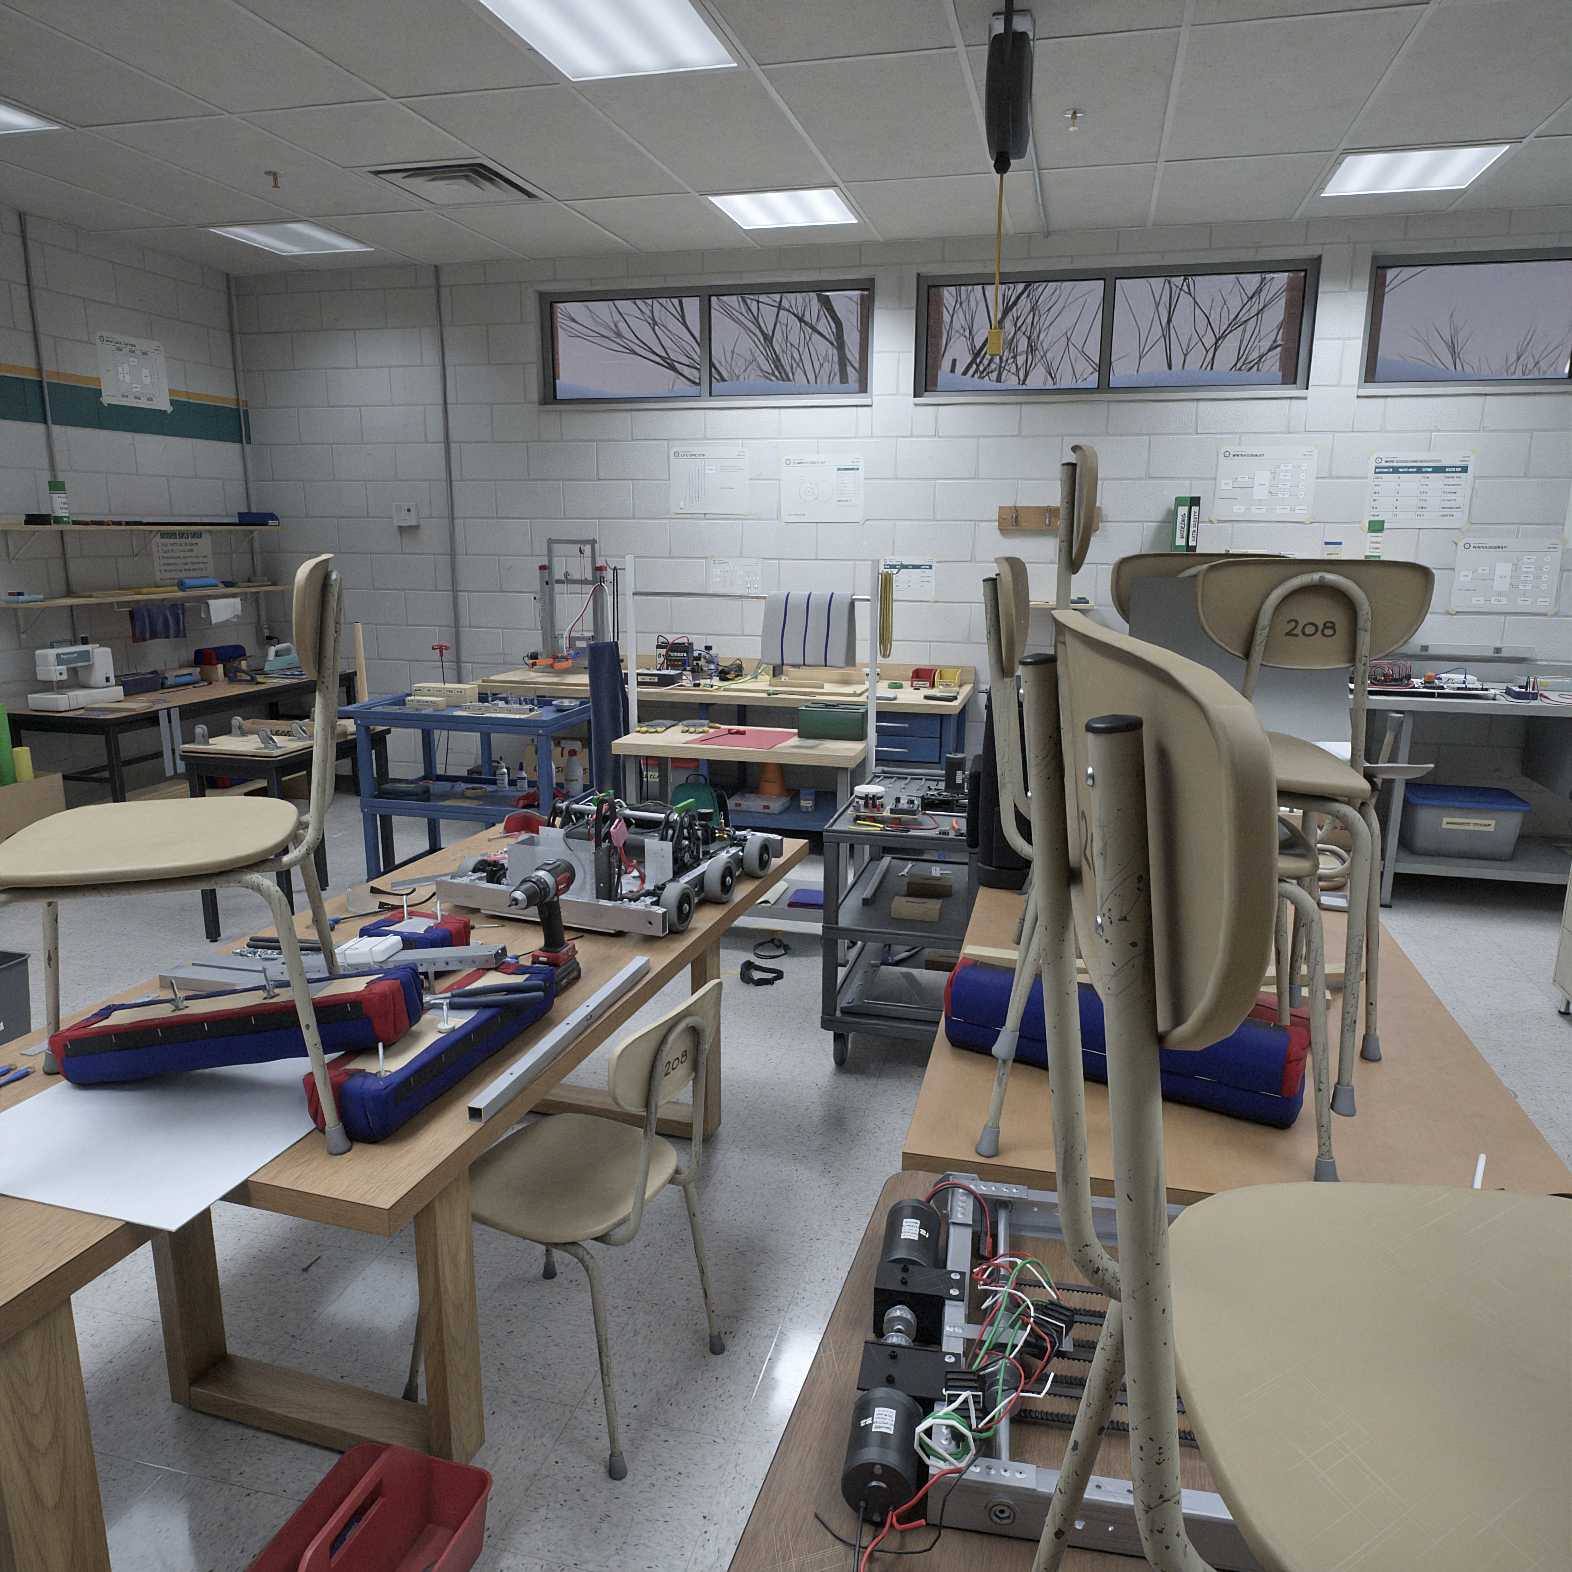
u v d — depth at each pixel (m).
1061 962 0.621
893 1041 3.597
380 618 6.595
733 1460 1.979
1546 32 3.149
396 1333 2.283
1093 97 3.648
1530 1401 0.556
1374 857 1.820
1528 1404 0.554
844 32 3.181
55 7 3.062
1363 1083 1.769
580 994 2.095
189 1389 2.063
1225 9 3.022
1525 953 4.388
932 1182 1.493
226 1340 2.260
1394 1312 0.617
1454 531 5.168
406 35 3.222
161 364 5.904
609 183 4.606
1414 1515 0.488
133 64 3.440
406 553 6.469
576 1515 1.867
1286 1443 0.525
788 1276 2.466
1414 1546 0.473
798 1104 3.200
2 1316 1.255
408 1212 1.477
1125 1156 0.427
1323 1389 0.560
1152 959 0.413
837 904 3.277
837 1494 1.010
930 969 3.713
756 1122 3.102
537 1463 1.970
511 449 6.184
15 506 5.157
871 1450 0.976
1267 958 0.352
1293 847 1.520
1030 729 0.597
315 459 6.483
